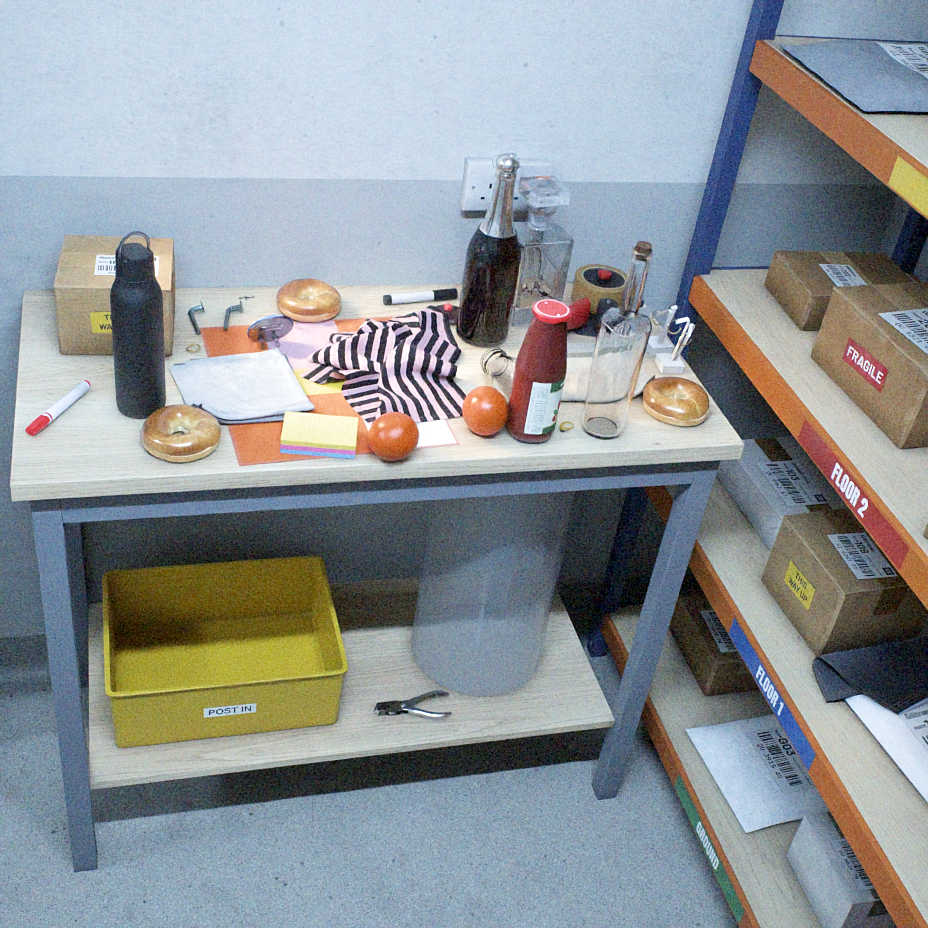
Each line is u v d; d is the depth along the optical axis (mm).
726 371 2467
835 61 1780
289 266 2074
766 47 1870
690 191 2183
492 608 2497
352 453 1712
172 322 1851
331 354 1887
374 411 1816
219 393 1792
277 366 1867
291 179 1979
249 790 2323
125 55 1794
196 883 2150
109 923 2068
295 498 1743
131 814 2248
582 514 2615
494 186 1874
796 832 2229
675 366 2009
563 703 2310
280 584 2349
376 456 1731
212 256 2027
